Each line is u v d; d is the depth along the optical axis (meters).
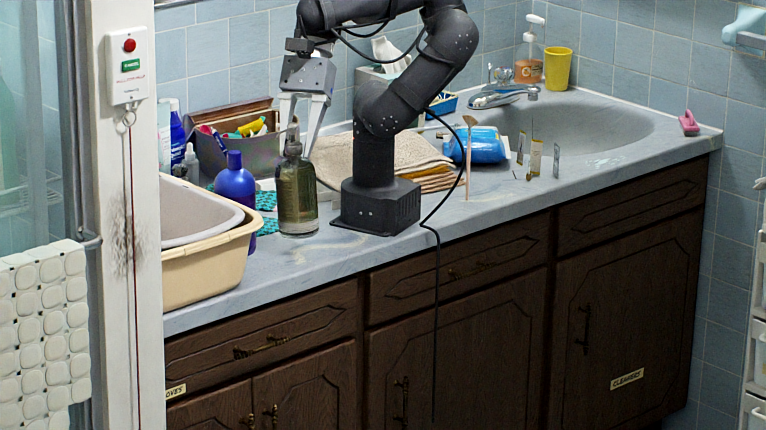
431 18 3.252
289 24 3.792
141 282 2.791
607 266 3.838
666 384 4.130
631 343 3.984
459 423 3.639
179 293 3.000
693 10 3.960
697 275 4.127
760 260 3.630
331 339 3.304
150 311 2.821
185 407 3.098
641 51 4.099
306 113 3.899
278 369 3.233
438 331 3.510
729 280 4.067
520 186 3.624
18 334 2.590
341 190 3.391
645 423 4.115
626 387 4.020
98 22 2.595
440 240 3.422
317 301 3.250
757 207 3.959
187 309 3.028
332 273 3.242
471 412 3.656
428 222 3.426
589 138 4.200
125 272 2.763
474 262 3.526
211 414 3.146
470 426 3.667
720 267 4.078
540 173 3.700
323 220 3.426
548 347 3.798
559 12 4.258
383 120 3.218
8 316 2.568
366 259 3.294
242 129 3.683
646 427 4.289
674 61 4.034
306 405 3.308
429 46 3.197
